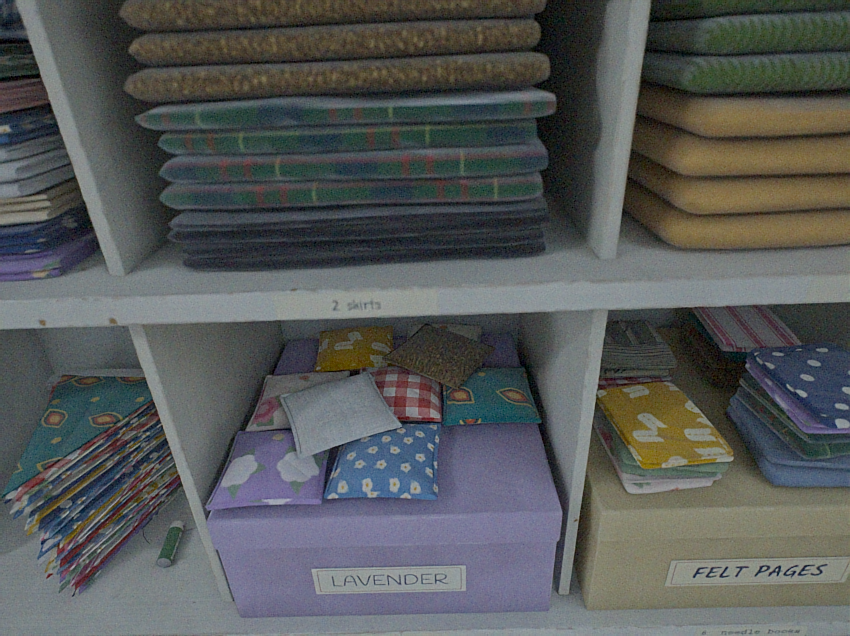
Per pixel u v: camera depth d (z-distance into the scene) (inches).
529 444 19.51
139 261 14.36
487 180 12.49
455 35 11.42
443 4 11.17
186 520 23.45
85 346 27.90
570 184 16.06
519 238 13.25
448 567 17.93
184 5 10.88
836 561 17.74
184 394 16.65
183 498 24.59
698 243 13.25
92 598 20.29
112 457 21.16
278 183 12.88
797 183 12.74
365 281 12.81
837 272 12.27
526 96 11.69
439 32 11.36
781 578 18.16
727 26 11.21
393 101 12.35
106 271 14.03
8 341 25.68
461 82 11.78
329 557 17.75
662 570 18.02
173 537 22.00
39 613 19.83
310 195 12.66
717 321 22.49
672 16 13.76
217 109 11.85
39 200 13.49
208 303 12.64
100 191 12.77
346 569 17.99
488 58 11.66
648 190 15.65
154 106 15.40
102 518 21.15
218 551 18.79
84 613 19.76
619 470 17.73
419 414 20.41
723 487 17.36
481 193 12.46
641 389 19.53
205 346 18.27
